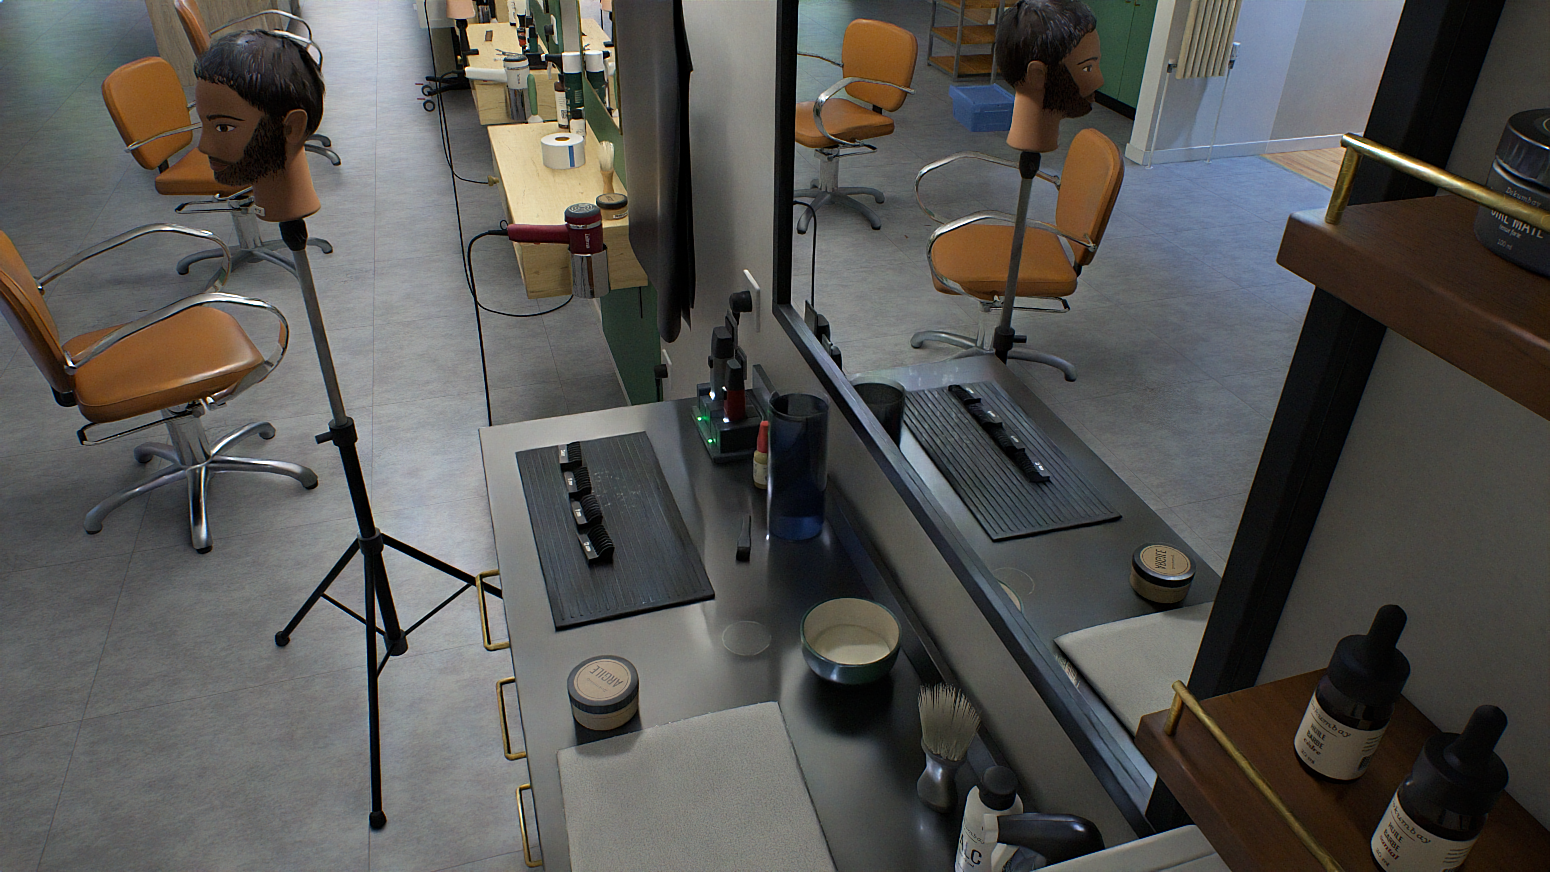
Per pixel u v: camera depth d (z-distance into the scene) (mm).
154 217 4710
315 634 2497
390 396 3426
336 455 3134
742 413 1559
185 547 2761
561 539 1400
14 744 2202
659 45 1704
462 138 5735
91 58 7150
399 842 2023
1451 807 439
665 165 1761
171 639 2474
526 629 1264
